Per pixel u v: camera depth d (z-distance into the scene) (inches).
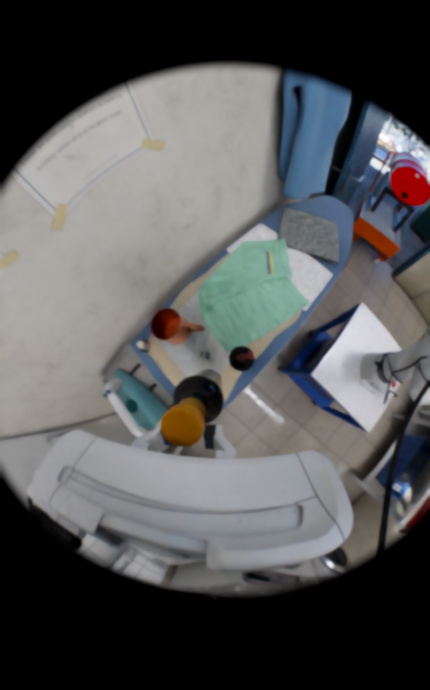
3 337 5.47
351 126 12.42
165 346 20.23
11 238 3.38
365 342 24.49
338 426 46.02
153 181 9.11
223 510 2.14
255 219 23.69
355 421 23.22
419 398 3.83
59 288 8.98
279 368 50.42
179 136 6.85
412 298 50.27
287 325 19.49
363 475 38.99
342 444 44.18
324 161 12.39
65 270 8.62
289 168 14.30
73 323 12.16
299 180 15.26
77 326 12.79
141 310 19.89
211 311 20.42
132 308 18.28
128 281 15.09
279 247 21.17
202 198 13.97
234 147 10.40
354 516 28.37
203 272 21.91
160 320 18.99
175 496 2.34
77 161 3.84
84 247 8.88
